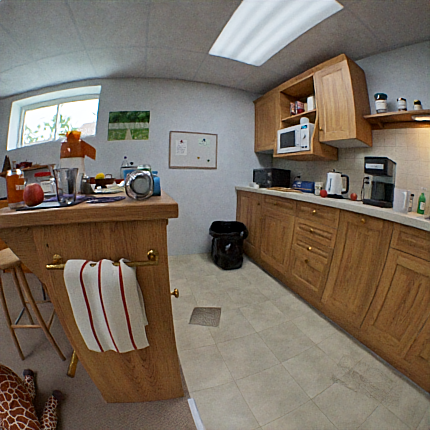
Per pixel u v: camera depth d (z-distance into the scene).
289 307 1.421
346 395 0.556
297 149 1.636
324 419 0.466
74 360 0.586
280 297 1.574
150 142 2.084
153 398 0.625
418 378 0.388
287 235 1.651
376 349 0.750
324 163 1.759
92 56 1.179
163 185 2.253
